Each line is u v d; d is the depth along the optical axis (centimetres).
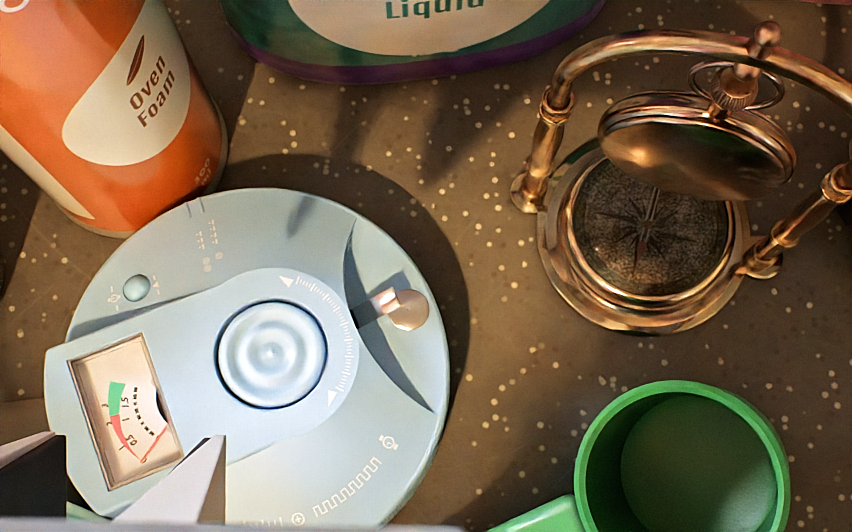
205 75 35.4
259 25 31.6
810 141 34.6
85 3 22.2
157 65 26.6
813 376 32.7
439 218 34.1
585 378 32.8
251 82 35.3
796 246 33.8
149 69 26.3
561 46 35.6
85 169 28.1
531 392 32.7
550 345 33.0
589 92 35.1
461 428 32.4
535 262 33.7
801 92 35.1
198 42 35.7
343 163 34.6
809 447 32.2
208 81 35.3
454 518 31.8
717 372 32.8
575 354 33.0
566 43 35.6
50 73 23.2
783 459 26.5
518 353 33.0
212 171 33.6
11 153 27.7
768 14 35.8
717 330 33.1
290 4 29.7
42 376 32.9
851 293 33.4
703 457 30.9
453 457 32.2
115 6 23.3
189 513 12.7
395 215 34.1
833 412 32.4
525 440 32.3
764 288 33.4
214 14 36.0
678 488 31.1
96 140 26.8
